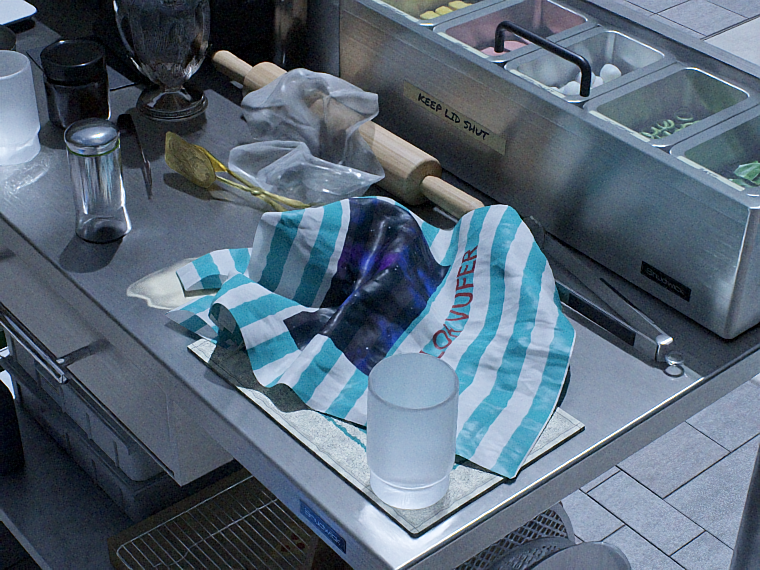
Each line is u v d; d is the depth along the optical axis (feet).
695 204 4.050
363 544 3.492
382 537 3.506
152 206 4.748
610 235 4.388
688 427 8.346
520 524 3.704
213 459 4.464
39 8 6.029
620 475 8.000
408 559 3.447
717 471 8.041
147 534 6.242
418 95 4.899
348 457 3.724
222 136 5.147
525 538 5.356
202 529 6.273
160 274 4.423
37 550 6.355
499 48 4.604
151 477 6.337
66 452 6.887
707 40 12.691
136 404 4.466
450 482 3.652
